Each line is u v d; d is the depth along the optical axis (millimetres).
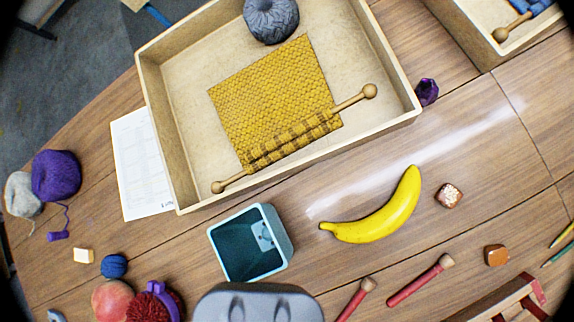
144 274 489
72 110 1647
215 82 464
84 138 563
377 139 388
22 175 549
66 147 581
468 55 354
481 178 345
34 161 515
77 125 574
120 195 517
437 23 374
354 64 398
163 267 477
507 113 340
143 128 511
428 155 367
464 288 340
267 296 92
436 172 363
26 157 1790
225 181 428
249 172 415
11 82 1977
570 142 311
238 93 436
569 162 310
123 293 451
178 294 465
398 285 365
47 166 497
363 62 394
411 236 366
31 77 1856
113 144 532
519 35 333
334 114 390
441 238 354
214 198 383
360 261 383
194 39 473
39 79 1812
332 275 392
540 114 327
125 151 521
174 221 477
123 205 513
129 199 510
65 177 514
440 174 361
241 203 442
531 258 317
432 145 367
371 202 384
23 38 1985
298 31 428
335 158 404
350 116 394
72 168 531
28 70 1885
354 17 403
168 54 483
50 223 584
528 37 281
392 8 395
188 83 481
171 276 471
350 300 382
